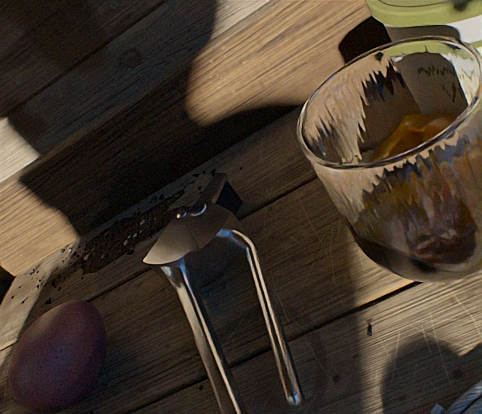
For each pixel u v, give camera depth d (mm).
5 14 348
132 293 359
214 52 357
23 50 367
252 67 369
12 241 453
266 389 242
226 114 394
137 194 436
